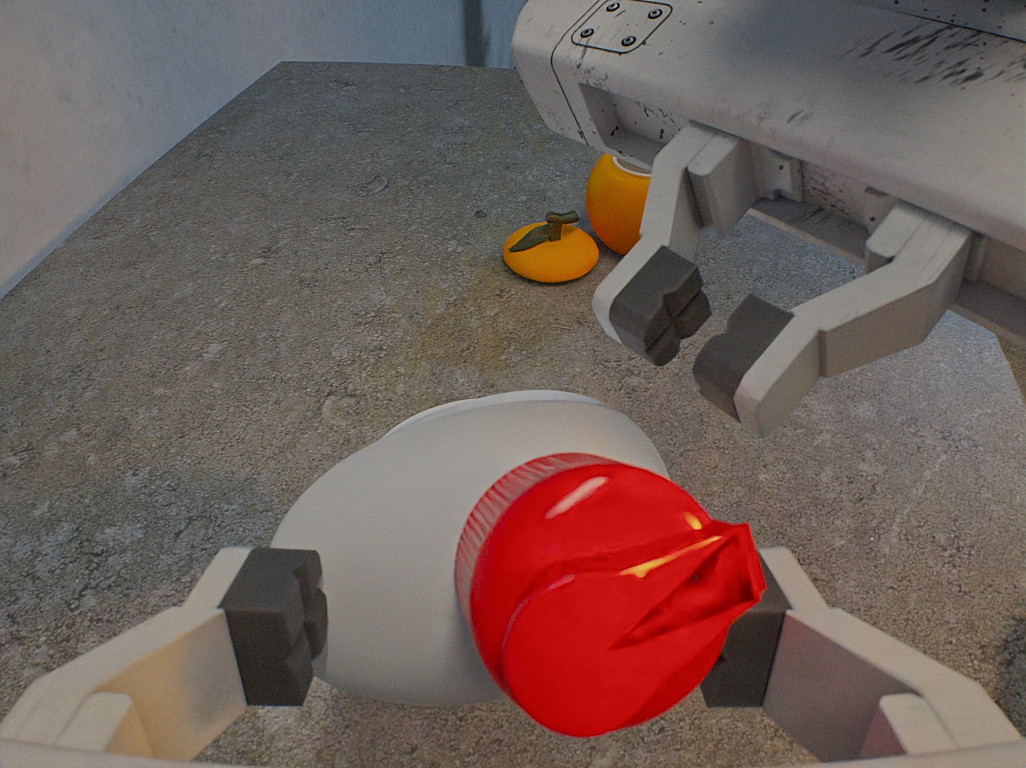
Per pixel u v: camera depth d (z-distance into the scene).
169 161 0.797
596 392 0.502
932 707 0.064
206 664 0.081
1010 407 0.483
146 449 0.470
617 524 0.074
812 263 0.616
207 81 0.991
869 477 0.441
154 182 0.759
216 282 0.611
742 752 0.322
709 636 0.069
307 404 0.499
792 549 0.405
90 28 0.737
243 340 0.551
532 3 0.169
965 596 0.376
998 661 0.346
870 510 0.422
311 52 1.295
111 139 0.816
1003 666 0.343
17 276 0.706
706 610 0.069
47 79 0.692
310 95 0.927
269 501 0.437
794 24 0.128
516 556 0.072
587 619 0.062
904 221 0.107
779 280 0.597
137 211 0.712
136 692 0.071
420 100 0.898
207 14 0.954
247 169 0.770
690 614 0.068
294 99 0.919
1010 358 0.522
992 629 0.360
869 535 0.409
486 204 0.695
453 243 0.645
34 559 0.404
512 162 0.761
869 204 0.120
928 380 0.505
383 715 0.340
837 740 0.077
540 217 0.675
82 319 0.579
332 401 0.500
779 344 0.109
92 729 0.061
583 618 0.062
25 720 0.061
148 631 0.077
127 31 0.800
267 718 0.338
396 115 0.864
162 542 0.415
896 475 0.442
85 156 0.778
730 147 0.130
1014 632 0.357
